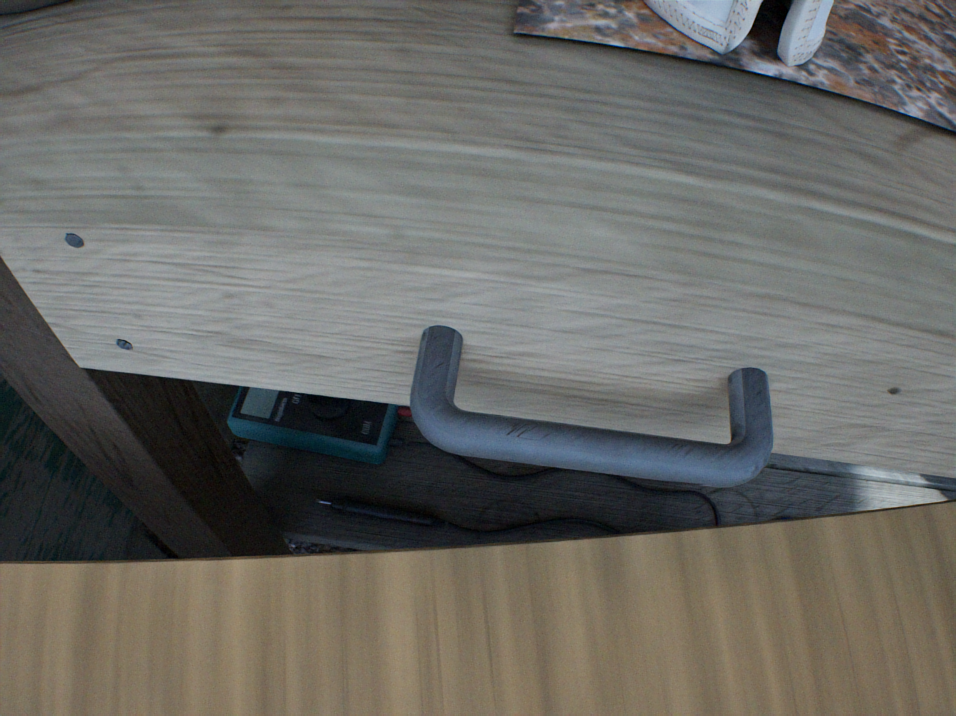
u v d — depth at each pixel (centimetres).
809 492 71.2
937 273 13.7
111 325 22.8
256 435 70.0
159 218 15.7
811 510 70.3
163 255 19.2
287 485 69.9
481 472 71.2
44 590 22.9
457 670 22.4
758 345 19.5
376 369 23.4
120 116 13.6
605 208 14.0
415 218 15.0
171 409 39.7
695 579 23.9
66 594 22.9
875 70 15.2
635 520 69.4
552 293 18.8
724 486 19.5
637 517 69.5
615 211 14.0
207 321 22.0
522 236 15.0
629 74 14.5
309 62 14.4
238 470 52.7
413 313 20.4
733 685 22.3
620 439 19.3
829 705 21.9
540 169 13.3
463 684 22.2
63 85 14.3
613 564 24.1
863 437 23.1
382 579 23.7
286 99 13.7
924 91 15.1
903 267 13.8
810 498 70.9
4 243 19.1
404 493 70.0
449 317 20.4
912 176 13.6
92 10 16.2
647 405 23.3
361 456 69.4
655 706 21.9
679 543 24.5
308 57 14.5
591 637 23.0
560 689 22.2
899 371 19.4
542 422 19.6
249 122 13.4
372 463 70.7
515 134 13.3
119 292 21.0
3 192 15.0
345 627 22.9
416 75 14.2
